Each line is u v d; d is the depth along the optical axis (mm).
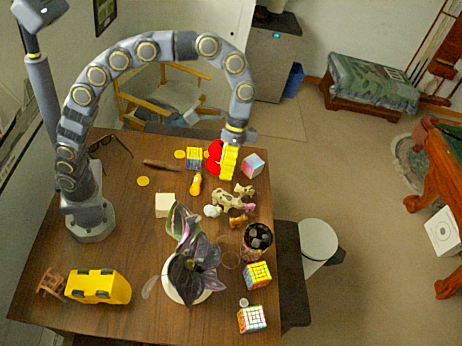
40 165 1162
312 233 1604
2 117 841
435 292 1939
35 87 618
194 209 1065
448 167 1668
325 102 3237
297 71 3180
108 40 1772
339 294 1839
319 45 3176
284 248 1214
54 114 691
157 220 1009
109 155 1155
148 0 1969
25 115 978
